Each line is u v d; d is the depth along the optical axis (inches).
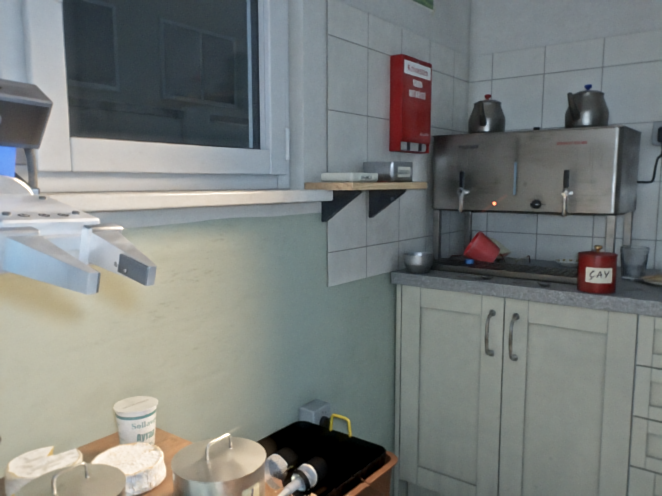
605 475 62.27
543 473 66.73
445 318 72.46
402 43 72.77
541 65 83.05
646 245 77.10
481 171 75.93
